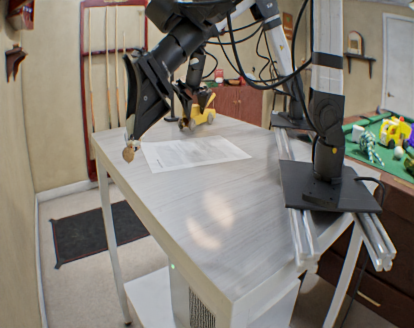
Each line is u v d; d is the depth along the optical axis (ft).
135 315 4.177
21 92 6.316
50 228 6.289
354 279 2.702
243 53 11.335
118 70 8.294
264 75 12.443
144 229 6.606
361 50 10.558
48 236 5.956
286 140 2.421
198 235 1.318
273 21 2.646
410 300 1.931
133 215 7.183
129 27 8.113
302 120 2.982
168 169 2.074
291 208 1.321
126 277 5.038
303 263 1.015
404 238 2.098
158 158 2.290
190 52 1.534
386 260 0.916
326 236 1.338
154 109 1.497
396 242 2.198
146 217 1.603
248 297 0.977
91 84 7.646
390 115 7.020
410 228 2.024
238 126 3.319
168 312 3.397
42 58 6.587
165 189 1.772
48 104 7.087
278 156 2.351
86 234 6.224
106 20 7.442
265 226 1.378
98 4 7.202
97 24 7.420
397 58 9.199
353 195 1.368
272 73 11.831
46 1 6.116
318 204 1.296
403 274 2.092
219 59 10.645
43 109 7.014
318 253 0.988
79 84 7.591
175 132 3.052
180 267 1.363
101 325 3.858
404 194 2.048
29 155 7.007
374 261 0.985
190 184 1.843
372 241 1.046
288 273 1.141
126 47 8.248
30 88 6.569
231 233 1.331
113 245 3.476
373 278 2.446
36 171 7.266
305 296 4.472
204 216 1.478
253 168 2.100
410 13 7.774
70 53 7.137
